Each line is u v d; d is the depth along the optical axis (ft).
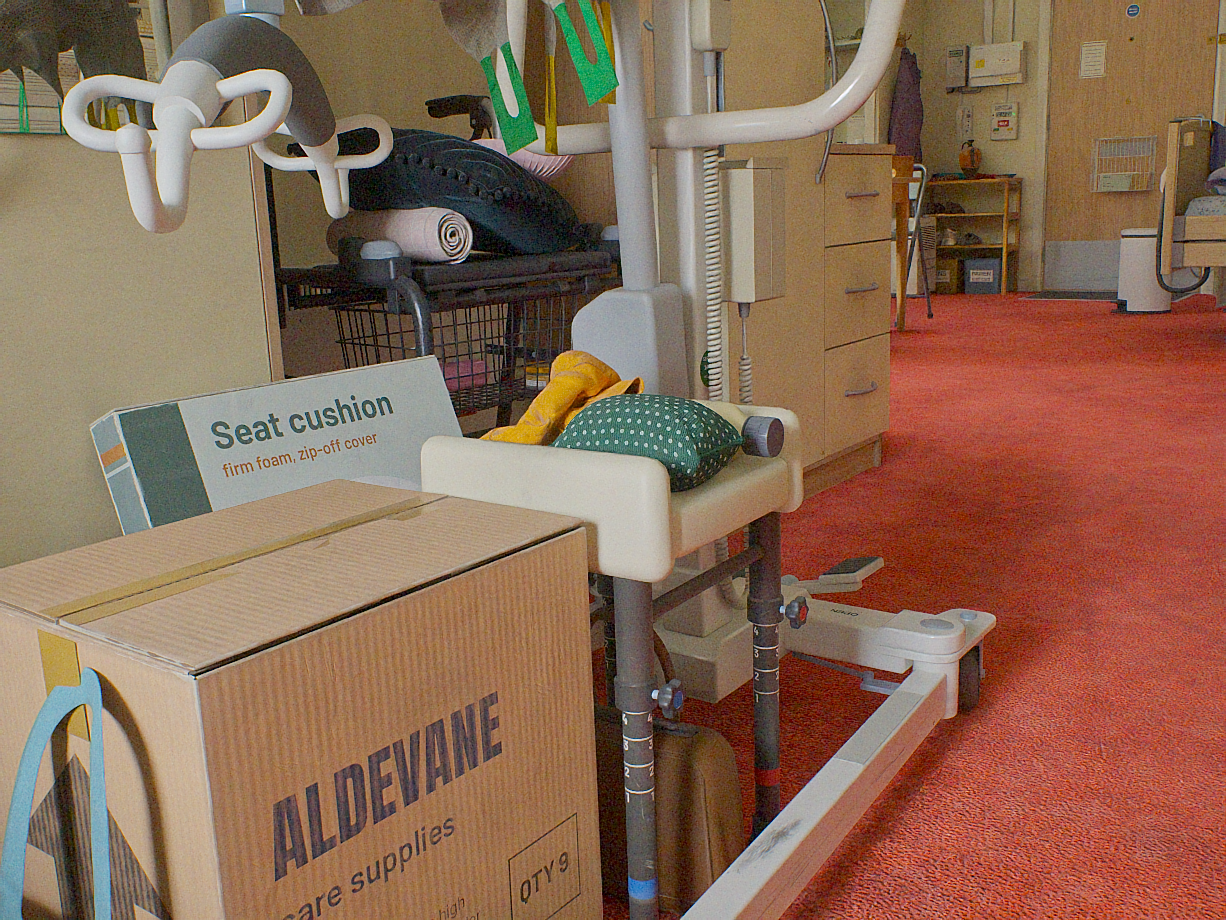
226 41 2.493
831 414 9.058
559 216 5.927
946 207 25.131
